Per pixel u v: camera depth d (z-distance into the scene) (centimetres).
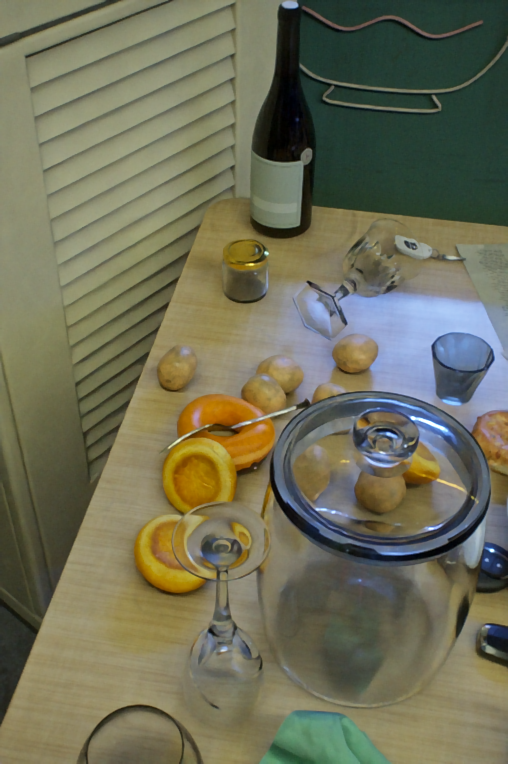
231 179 138.8
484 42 178.4
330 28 181.7
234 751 72.3
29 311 116.8
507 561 83.5
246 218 128.4
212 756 71.9
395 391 103.0
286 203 120.5
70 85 106.7
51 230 113.5
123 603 82.0
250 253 111.5
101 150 115.4
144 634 79.7
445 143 193.4
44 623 80.4
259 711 74.7
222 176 137.4
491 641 78.4
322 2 178.6
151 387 102.7
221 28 121.9
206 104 126.7
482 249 123.6
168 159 126.4
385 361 106.7
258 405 96.3
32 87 102.0
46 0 97.8
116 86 112.7
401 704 75.4
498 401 102.1
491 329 111.3
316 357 107.0
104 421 142.0
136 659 78.0
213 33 121.1
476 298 115.8
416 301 115.2
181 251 137.0
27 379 122.2
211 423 95.6
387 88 186.9
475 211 202.7
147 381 103.4
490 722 74.4
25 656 161.9
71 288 122.5
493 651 77.9
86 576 84.0
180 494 87.7
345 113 192.8
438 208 203.7
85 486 144.0
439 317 112.9
